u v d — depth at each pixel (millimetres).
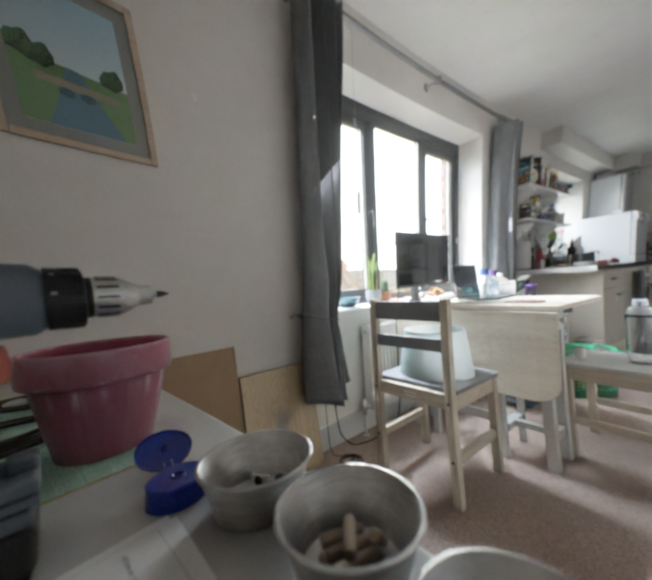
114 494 350
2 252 1068
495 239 3072
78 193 1170
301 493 263
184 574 247
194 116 1407
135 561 265
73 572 266
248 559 254
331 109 1708
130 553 272
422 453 1793
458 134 2974
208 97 1446
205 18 1452
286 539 232
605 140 4422
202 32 1441
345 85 2139
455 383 1460
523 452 1800
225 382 1465
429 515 1363
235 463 338
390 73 2215
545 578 190
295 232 1729
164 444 371
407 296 2729
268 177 1624
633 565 1200
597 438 1959
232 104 1513
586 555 1219
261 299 1598
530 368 1585
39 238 1113
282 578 237
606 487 1555
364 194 2409
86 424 401
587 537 1289
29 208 1102
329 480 277
